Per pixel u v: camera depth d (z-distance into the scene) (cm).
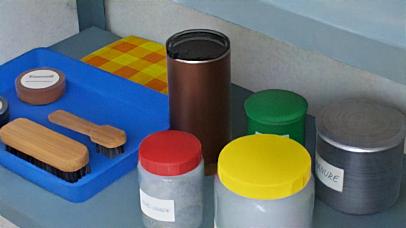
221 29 132.7
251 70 131.9
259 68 130.6
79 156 109.4
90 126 117.3
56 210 107.3
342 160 101.5
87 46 143.3
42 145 111.6
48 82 128.2
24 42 142.9
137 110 125.8
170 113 109.9
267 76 130.1
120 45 141.1
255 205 107.0
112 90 128.7
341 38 63.4
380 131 101.5
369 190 102.7
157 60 136.4
